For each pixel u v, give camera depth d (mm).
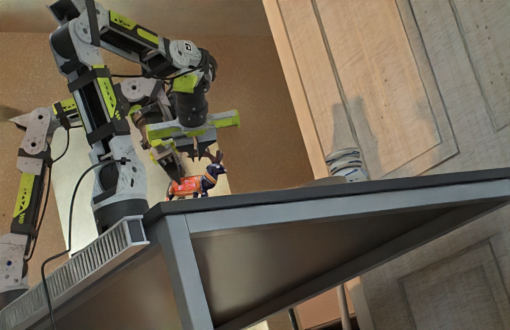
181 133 2209
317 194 1716
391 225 2112
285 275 2344
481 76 2168
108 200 1840
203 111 2180
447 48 2232
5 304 2262
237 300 2499
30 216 2327
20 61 4372
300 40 2629
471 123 2193
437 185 1869
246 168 4793
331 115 2555
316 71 2588
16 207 2330
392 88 2378
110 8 4428
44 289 1828
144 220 1598
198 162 4882
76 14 2002
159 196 5066
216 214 1615
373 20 2412
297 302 2558
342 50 2507
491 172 1941
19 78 4341
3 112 4247
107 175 1893
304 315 3235
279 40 2748
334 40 2533
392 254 2273
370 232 2124
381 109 2413
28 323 1934
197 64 2182
